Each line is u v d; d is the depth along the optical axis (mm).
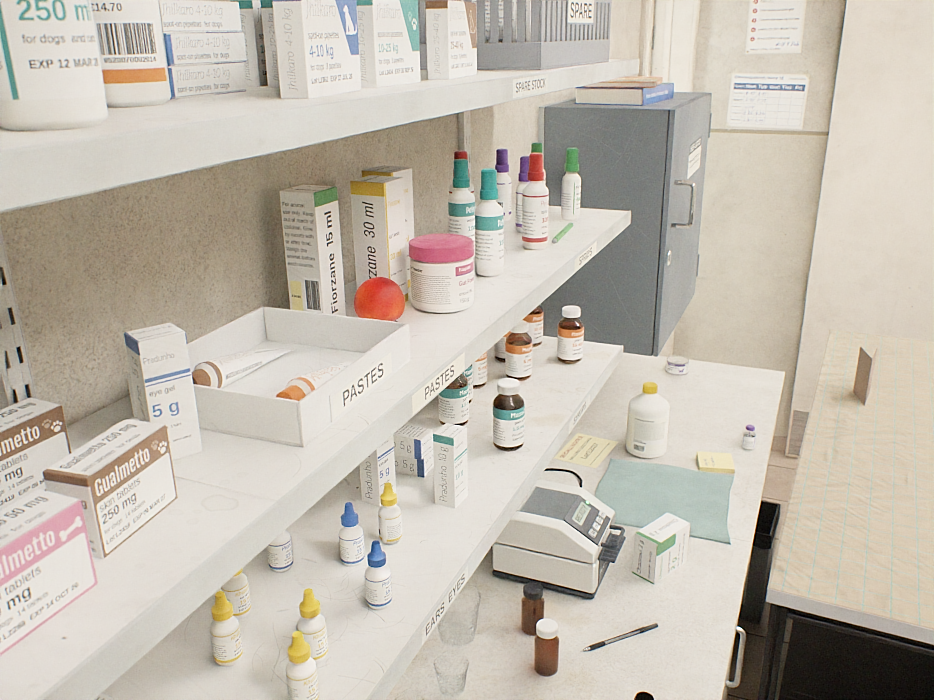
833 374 2676
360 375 733
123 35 559
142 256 777
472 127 1441
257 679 786
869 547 1784
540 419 1305
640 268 1767
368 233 962
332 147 1047
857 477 2062
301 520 1043
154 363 614
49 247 682
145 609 476
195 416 646
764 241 3580
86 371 734
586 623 1398
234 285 906
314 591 910
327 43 654
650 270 1760
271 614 874
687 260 2044
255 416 668
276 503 582
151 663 809
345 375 710
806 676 2204
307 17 621
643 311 1796
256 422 670
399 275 993
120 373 771
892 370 2700
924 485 2022
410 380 788
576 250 1246
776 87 3363
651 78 1833
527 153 1716
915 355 2820
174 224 810
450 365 832
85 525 485
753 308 3693
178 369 627
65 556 474
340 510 1064
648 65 3372
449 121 1353
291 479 615
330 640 836
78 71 438
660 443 1918
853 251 3404
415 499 1086
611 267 1792
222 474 624
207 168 843
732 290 3703
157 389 621
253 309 942
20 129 439
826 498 1972
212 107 570
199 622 864
